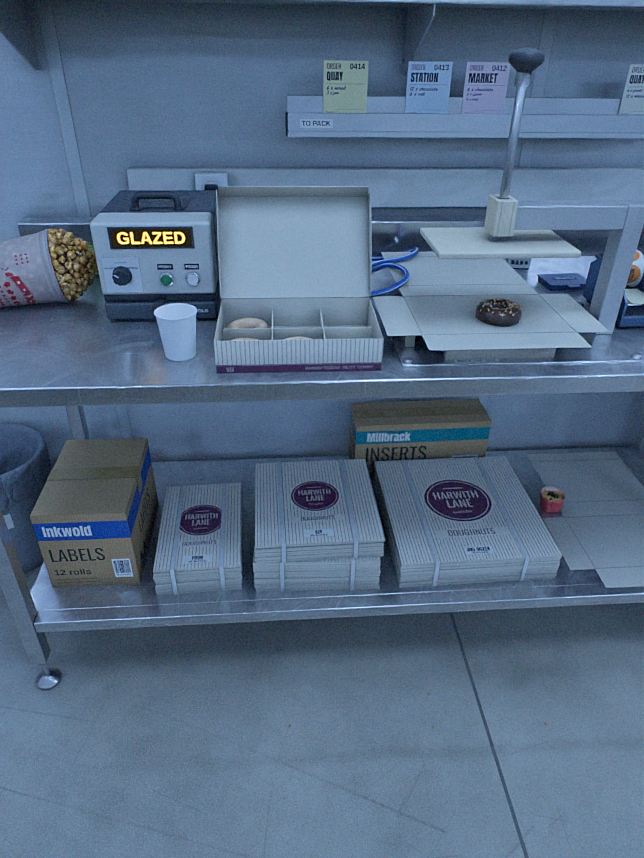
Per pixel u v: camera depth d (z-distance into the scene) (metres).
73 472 1.597
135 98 1.571
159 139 1.626
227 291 1.307
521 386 1.186
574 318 1.296
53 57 1.509
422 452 1.953
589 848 1.317
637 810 1.383
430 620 1.819
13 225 1.716
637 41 1.585
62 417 2.057
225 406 2.081
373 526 1.560
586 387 1.198
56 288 1.376
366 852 1.305
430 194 1.715
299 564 1.540
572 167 1.732
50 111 1.573
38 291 1.374
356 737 1.516
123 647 1.725
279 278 1.313
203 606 1.544
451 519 1.702
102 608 1.535
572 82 1.625
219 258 1.291
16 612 1.465
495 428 2.212
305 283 1.317
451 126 1.525
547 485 1.973
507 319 1.241
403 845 1.317
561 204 1.189
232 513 1.710
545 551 1.603
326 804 1.384
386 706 1.586
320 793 1.404
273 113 1.613
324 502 1.636
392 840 1.325
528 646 1.747
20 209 1.695
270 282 1.312
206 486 1.809
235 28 1.506
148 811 1.367
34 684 1.625
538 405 2.172
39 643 1.532
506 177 1.158
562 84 1.626
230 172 1.646
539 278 1.612
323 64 1.561
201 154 1.653
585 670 1.684
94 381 1.136
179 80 1.557
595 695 1.621
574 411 2.197
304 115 1.488
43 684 1.610
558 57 1.591
